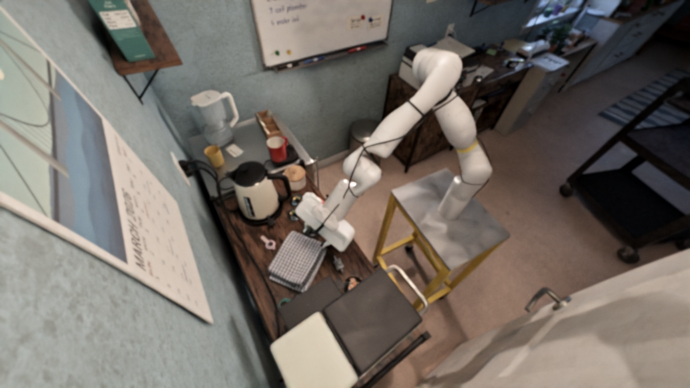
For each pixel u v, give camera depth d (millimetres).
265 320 860
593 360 494
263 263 976
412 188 1241
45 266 187
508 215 2249
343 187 745
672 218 2094
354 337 583
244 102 1601
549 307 929
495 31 2530
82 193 260
